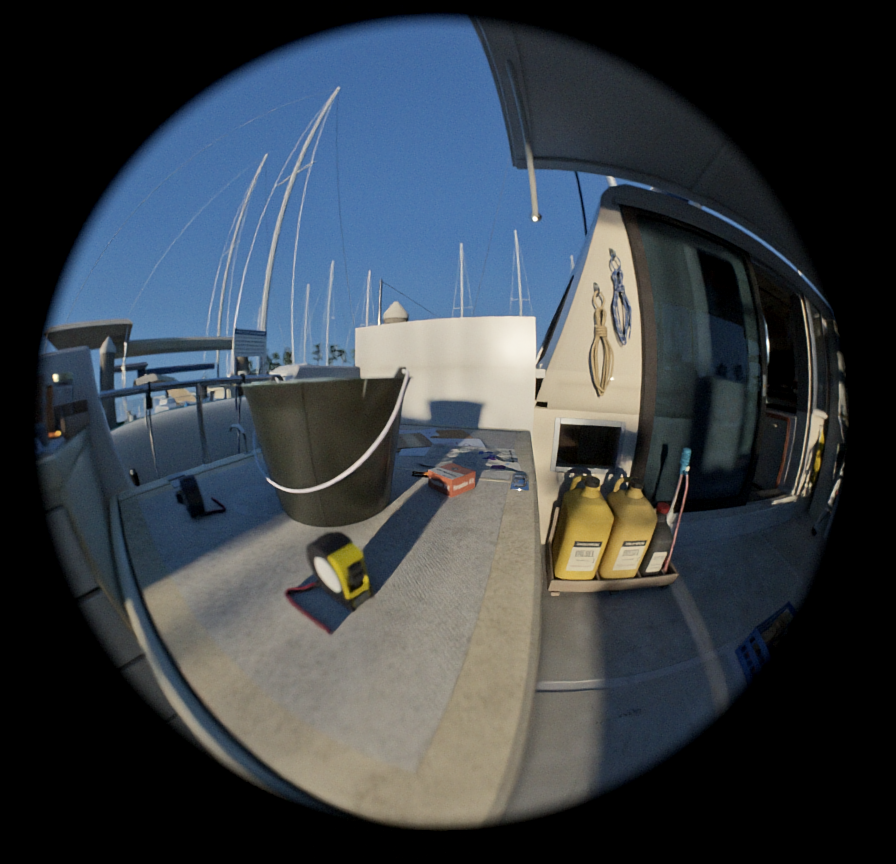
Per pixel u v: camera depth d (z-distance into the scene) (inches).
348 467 13.97
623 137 16.54
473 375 48.65
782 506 20.01
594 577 33.51
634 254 32.90
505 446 34.76
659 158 16.65
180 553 8.04
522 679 5.09
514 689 4.73
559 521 40.85
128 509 8.82
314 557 8.80
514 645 6.67
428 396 52.19
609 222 34.10
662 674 11.55
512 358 45.80
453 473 20.74
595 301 38.03
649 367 36.52
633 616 24.49
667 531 28.51
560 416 45.36
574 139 23.00
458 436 40.18
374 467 15.38
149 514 9.79
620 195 30.92
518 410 47.02
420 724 3.55
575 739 8.12
